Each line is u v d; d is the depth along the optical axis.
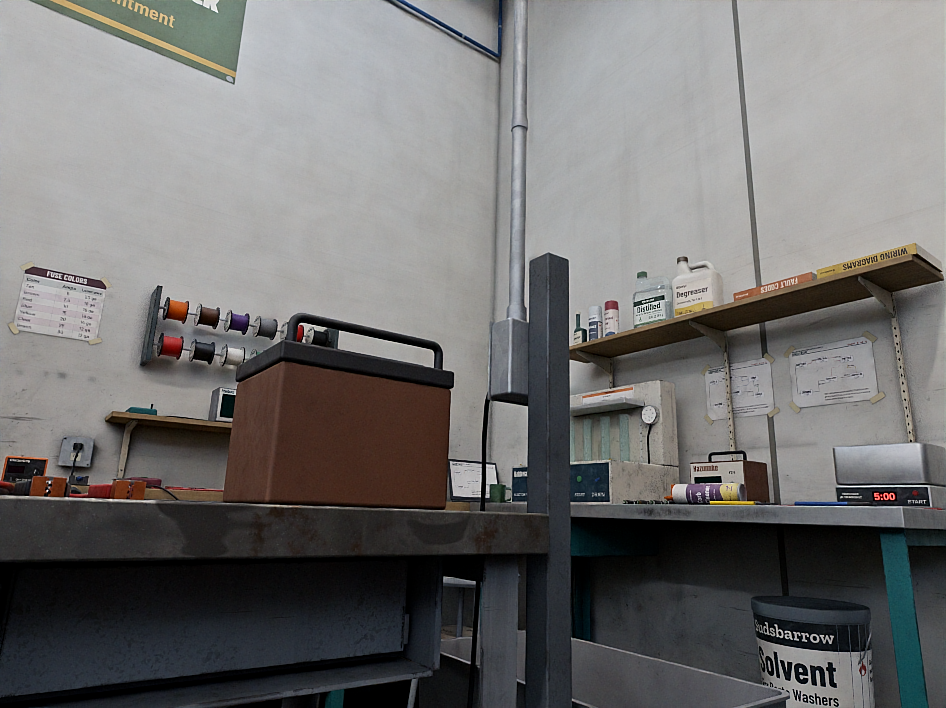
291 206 3.153
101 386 2.511
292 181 3.182
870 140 2.177
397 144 3.627
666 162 2.917
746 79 2.636
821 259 2.246
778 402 2.285
